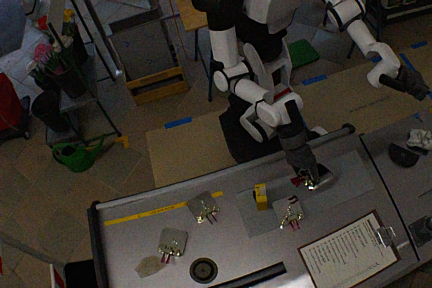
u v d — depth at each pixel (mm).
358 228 1059
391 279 898
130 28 2170
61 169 2409
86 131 2598
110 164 2382
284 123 1041
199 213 1171
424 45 2599
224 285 989
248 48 1471
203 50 2941
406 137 1239
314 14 3024
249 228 1142
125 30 2166
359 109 2336
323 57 2692
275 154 1283
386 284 892
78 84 2126
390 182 1141
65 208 2201
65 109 2155
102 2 3684
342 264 992
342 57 2661
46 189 2315
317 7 3079
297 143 1056
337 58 2663
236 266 1063
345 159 1238
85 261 1437
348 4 1142
